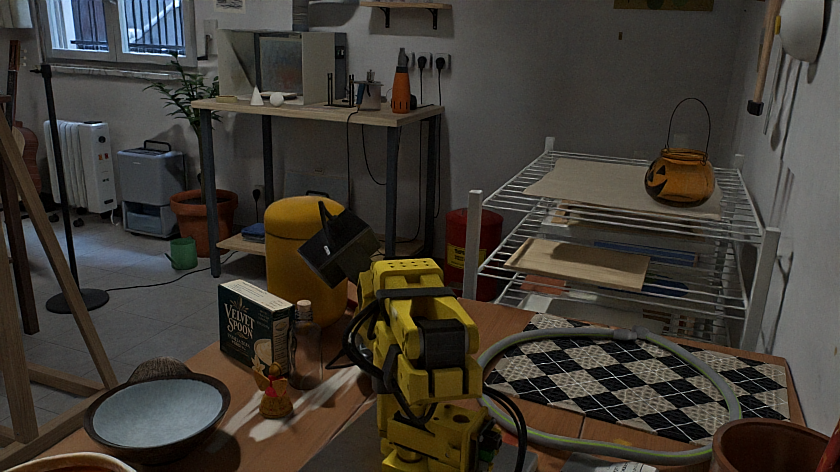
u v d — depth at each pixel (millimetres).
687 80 2656
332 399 718
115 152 3914
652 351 847
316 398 718
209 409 643
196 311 2780
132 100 3754
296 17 3082
